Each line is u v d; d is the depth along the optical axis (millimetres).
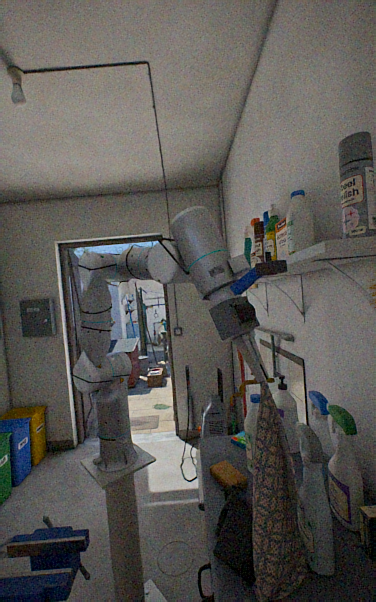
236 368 2579
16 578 430
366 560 555
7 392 2731
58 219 2719
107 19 1064
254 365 542
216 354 2765
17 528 1808
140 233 2727
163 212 2722
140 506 1912
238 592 515
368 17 599
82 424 2925
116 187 2571
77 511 1915
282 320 1274
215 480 838
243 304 550
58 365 2761
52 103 1469
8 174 2169
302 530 567
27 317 2656
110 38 1140
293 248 774
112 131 1746
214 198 2720
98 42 1153
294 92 969
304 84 896
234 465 904
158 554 1536
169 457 2486
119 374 1037
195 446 2635
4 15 1019
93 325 941
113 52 1204
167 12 1057
